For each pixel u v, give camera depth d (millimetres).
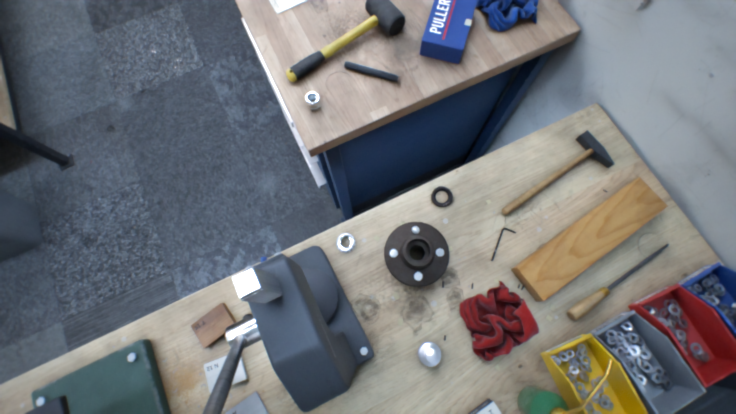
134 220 1711
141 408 721
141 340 762
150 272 1636
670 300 783
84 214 1724
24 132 1862
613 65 869
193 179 1767
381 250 841
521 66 1174
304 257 794
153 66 1968
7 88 1609
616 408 732
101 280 1630
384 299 808
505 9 908
